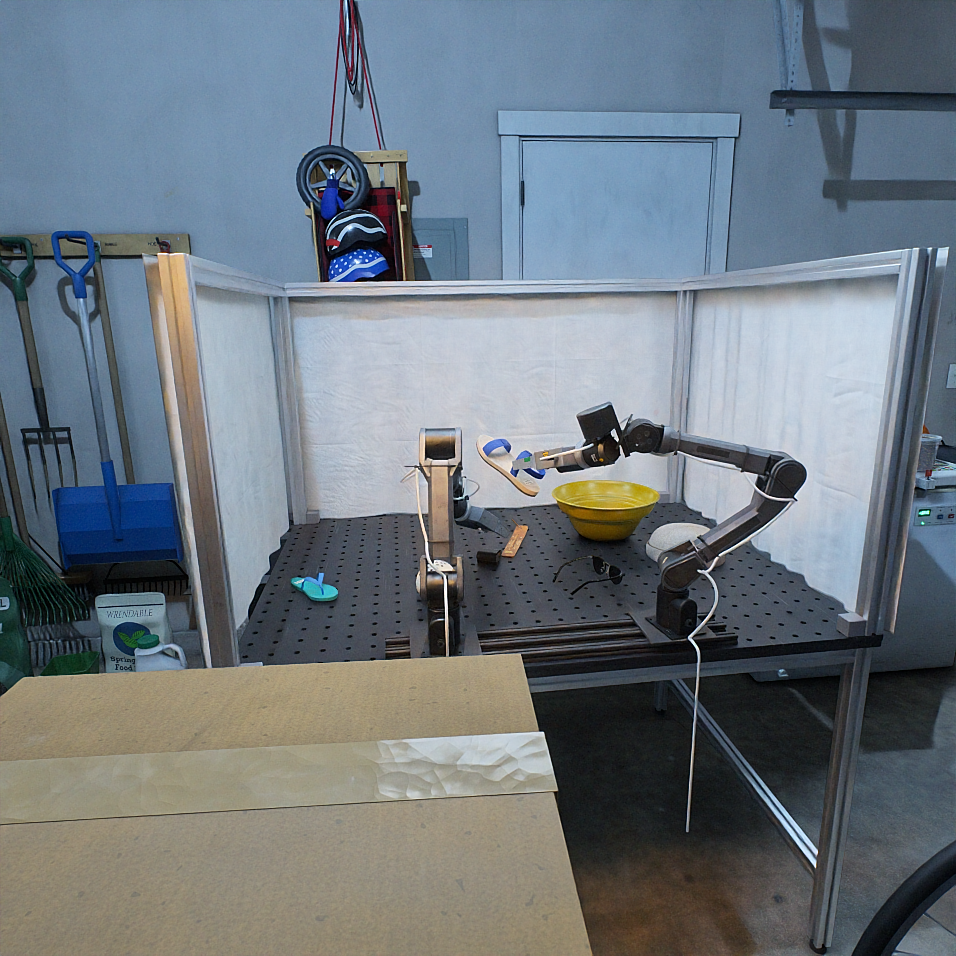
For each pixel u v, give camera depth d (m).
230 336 1.504
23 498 2.762
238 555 1.440
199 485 1.098
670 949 1.577
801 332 1.591
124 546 2.636
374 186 2.473
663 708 2.482
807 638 1.338
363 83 2.530
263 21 2.444
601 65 2.609
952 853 0.756
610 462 1.271
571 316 2.143
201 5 2.410
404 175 2.532
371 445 2.158
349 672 0.440
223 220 2.591
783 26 2.374
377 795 0.326
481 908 0.263
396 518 2.177
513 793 0.325
